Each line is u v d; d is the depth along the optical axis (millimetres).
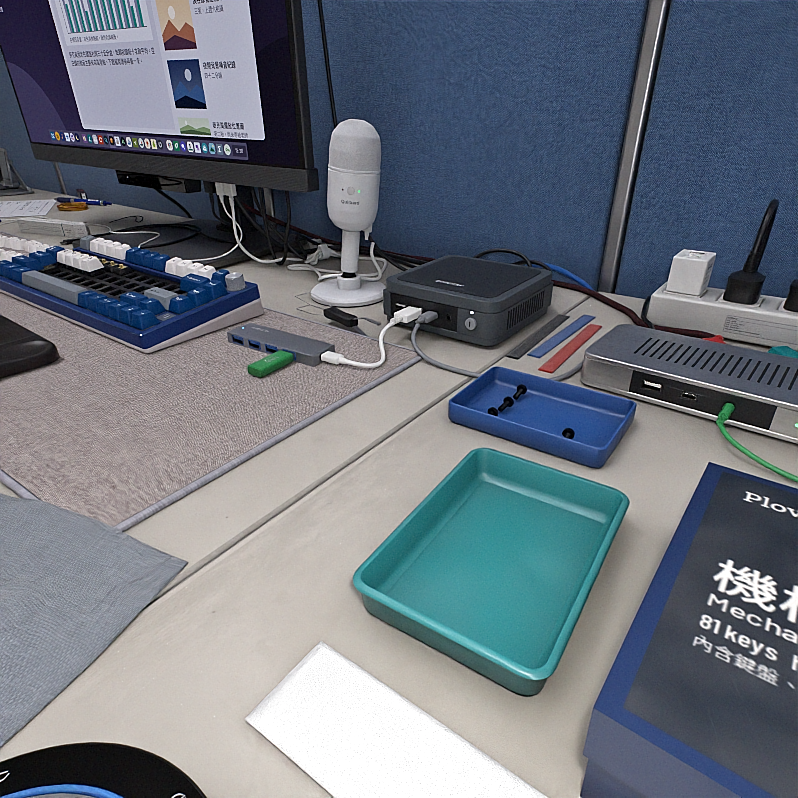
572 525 298
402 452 364
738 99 545
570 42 611
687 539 224
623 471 344
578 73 617
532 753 198
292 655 232
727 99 550
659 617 191
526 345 517
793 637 185
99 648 235
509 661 206
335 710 210
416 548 281
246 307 569
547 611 248
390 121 777
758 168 555
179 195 1130
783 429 367
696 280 531
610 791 176
